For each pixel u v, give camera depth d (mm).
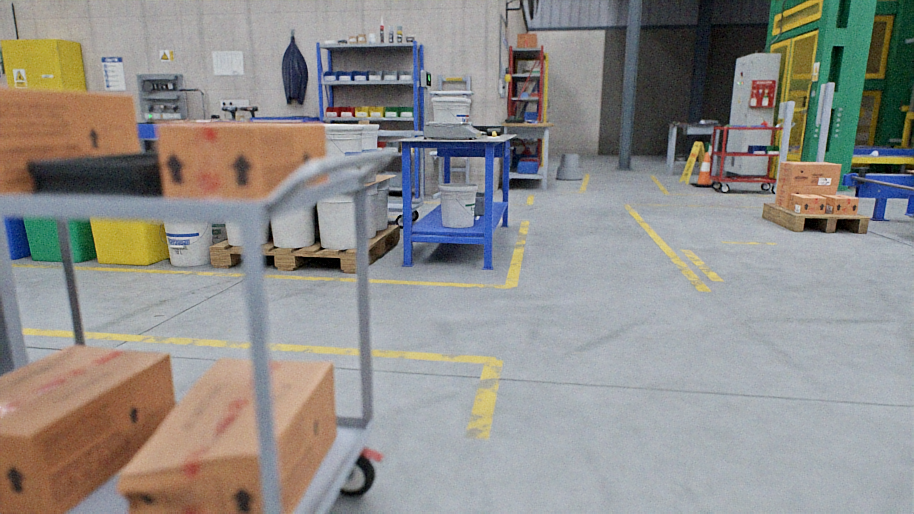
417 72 6956
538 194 7569
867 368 2267
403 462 1637
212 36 7511
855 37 7585
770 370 2247
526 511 1433
